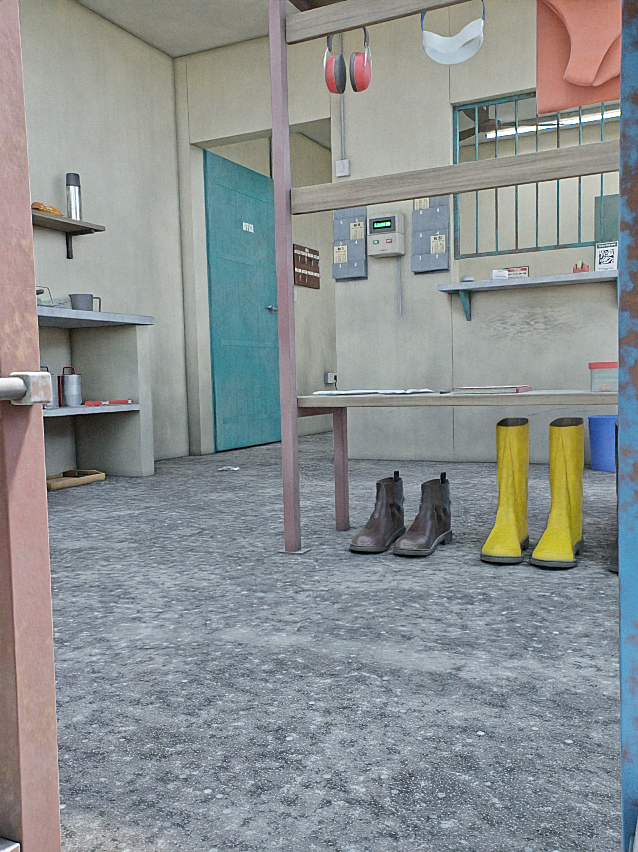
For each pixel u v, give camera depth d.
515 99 4.317
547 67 2.011
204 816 0.923
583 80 1.918
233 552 2.311
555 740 1.089
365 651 1.452
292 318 2.242
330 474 4.101
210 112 5.096
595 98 1.972
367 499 3.236
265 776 1.010
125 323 4.090
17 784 0.604
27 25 4.098
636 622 0.456
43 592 0.621
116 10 4.521
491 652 1.432
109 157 4.644
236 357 5.675
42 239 4.181
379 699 1.237
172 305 5.187
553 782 0.980
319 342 7.155
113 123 4.675
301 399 2.278
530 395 1.990
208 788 0.985
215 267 5.428
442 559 2.155
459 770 1.013
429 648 1.460
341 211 4.738
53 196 4.251
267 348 6.075
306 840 0.870
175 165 5.213
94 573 2.106
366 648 1.468
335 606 1.740
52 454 4.249
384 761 1.040
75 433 4.389
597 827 0.884
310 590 1.876
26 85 4.089
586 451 4.222
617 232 6.347
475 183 1.991
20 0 4.059
